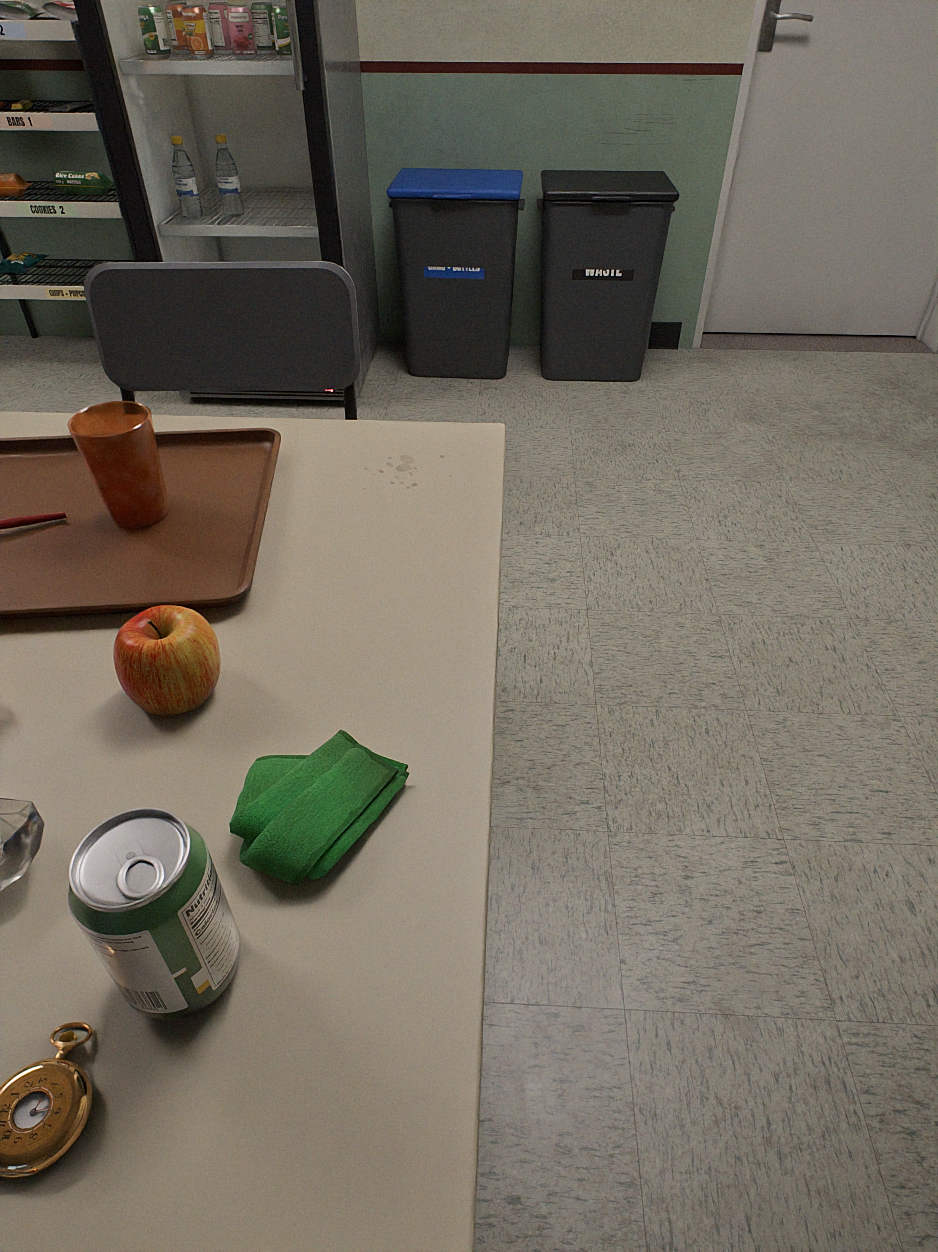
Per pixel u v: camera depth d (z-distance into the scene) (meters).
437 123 2.617
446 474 0.874
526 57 2.489
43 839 0.516
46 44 2.531
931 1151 1.018
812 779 1.474
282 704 0.608
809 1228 0.957
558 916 1.265
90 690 0.619
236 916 0.475
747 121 2.703
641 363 2.789
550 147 2.645
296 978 0.446
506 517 2.152
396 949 0.459
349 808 0.511
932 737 1.552
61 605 0.668
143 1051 0.417
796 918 1.262
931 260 2.957
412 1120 0.392
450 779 0.553
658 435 2.515
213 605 0.688
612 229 2.482
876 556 2.014
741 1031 1.131
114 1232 0.358
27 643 0.661
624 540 2.069
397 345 3.084
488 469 0.882
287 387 1.336
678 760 1.508
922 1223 0.960
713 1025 1.137
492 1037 1.124
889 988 1.178
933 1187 0.988
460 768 0.560
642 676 1.682
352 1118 0.393
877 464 2.374
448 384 2.808
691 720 1.586
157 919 0.364
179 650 0.567
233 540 0.769
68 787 0.548
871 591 1.905
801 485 2.281
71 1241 0.355
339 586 0.720
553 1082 1.080
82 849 0.381
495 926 1.252
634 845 1.365
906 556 2.014
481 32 2.454
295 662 0.644
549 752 1.523
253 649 0.656
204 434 0.909
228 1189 0.370
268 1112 0.395
